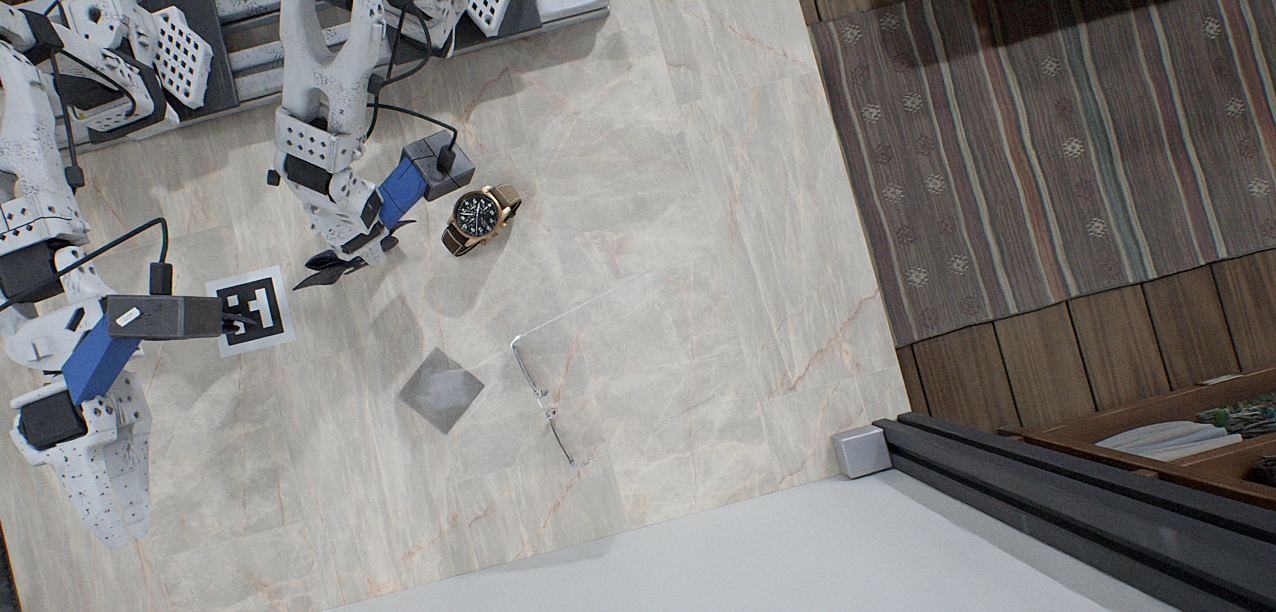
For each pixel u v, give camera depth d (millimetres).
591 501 756
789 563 551
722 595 524
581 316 761
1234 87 1688
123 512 483
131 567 750
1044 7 1691
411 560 752
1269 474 1114
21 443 445
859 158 1677
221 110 721
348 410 757
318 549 752
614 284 763
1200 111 1686
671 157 767
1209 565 327
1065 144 1681
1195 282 1678
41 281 464
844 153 1677
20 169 472
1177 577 355
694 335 761
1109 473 438
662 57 770
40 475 753
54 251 471
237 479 754
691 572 587
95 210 762
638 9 772
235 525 752
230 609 750
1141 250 1675
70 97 590
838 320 763
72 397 438
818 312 763
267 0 729
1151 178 1680
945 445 595
